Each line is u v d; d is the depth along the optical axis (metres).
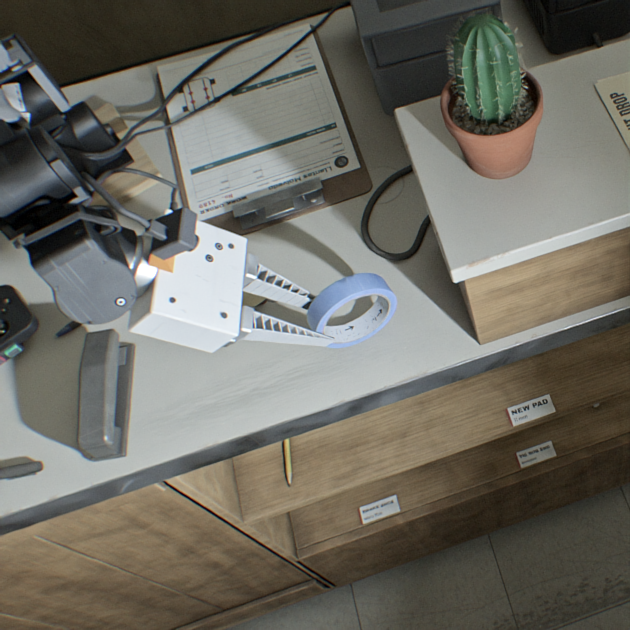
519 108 0.725
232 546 1.234
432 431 1.216
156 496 1.000
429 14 0.951
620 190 0.752
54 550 1.033
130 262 0.707
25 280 0.988
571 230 0.735
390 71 0.997
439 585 1.711
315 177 1.032
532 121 0.701
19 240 0.619
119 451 0.868
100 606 1.263
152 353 0.930
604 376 1.242
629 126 0.784
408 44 0.970
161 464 0.867
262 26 2.392
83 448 0.846
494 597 1.693
